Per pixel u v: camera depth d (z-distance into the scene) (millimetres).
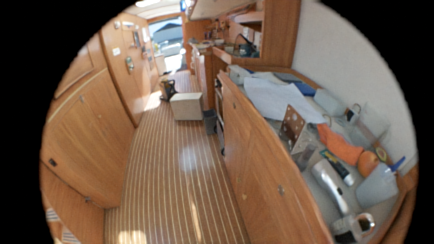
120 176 1173
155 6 912
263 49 563
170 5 1067
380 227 174
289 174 259
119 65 1049
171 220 1020
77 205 633
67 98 395
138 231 940
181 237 945
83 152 646
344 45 271
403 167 206
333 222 208
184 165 1328
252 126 380
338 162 269
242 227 999
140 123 1784
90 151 736
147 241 901
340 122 402
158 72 3094
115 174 1085
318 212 190
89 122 715
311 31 380
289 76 604
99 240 769
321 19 270
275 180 366
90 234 683
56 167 406
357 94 346
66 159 455
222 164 1332
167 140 1536
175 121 1746
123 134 1343
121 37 872
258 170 481
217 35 1803
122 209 1039
